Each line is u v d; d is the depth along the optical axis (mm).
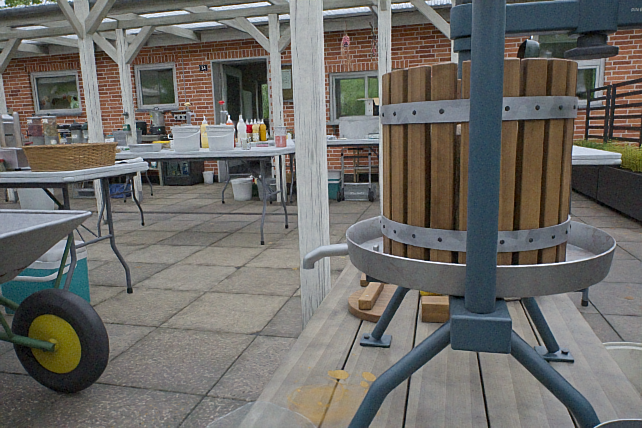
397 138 627
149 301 2602
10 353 2031
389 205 666
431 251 607
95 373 1637
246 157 3676
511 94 545
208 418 1524
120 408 1596
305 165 1718
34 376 1691
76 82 8938
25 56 8577
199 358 1930
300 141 1707
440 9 6758
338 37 7573
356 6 5091
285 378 847
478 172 481
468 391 787
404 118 606
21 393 1711
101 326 1626
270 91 8003
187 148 3795
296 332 2144
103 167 2280
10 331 1613
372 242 803
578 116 6945
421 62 7336
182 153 3758
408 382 833
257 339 2086
